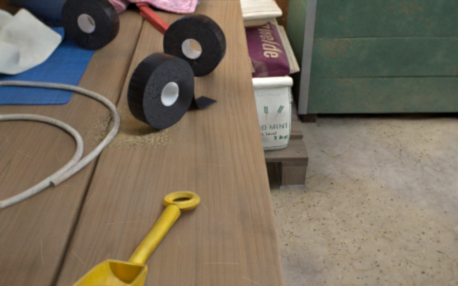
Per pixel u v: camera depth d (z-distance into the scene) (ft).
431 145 7.116
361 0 6.733
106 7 2.658
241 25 3.151
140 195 1.721
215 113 2.205
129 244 1.523
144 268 1.333
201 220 1.614
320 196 6.137
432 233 5.607
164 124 2.068
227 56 2.738
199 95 2.349
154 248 1.467
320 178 6.452
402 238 5.536
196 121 2.145
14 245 1.522
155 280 1.405
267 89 5.856
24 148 1.966
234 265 1.451
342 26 6.898
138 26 3.128
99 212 1.647
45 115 2.184
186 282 1.398
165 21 3.208
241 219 1.618
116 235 1.556
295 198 6.109
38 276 1.419
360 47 7.044
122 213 1.642
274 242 1.531
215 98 2.324
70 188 1.754
